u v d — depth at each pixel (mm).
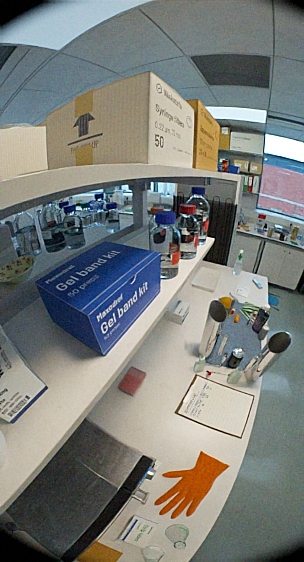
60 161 276
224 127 2249
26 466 102
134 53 540
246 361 845
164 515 247
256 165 2380
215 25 240
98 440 330
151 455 473
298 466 690
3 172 279
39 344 297
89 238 779
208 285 1427
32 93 696
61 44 271
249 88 909
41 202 373
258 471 770
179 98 230
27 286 436
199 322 1100
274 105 1097
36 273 521
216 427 568
